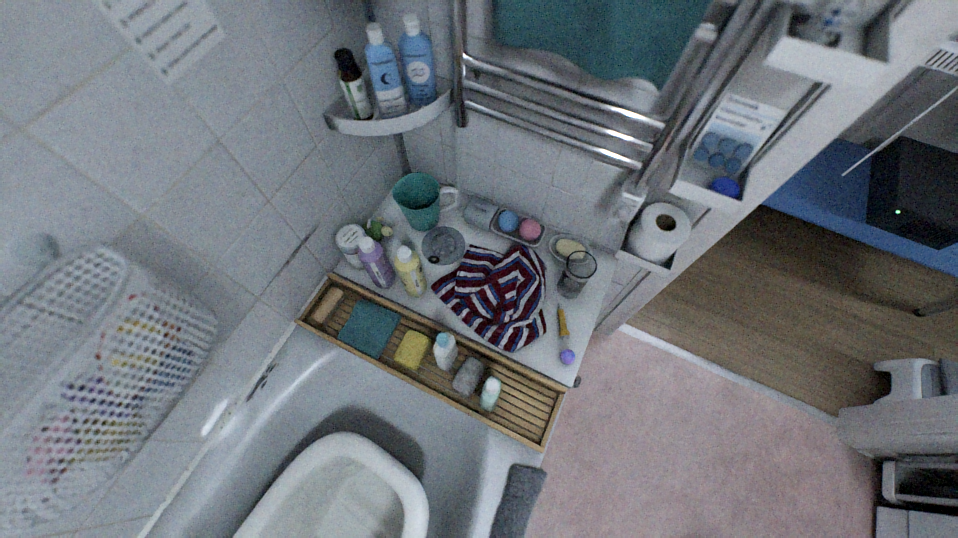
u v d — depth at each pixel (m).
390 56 0.677
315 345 0.932
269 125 0.654
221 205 0.631
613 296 1.238
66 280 0.464
